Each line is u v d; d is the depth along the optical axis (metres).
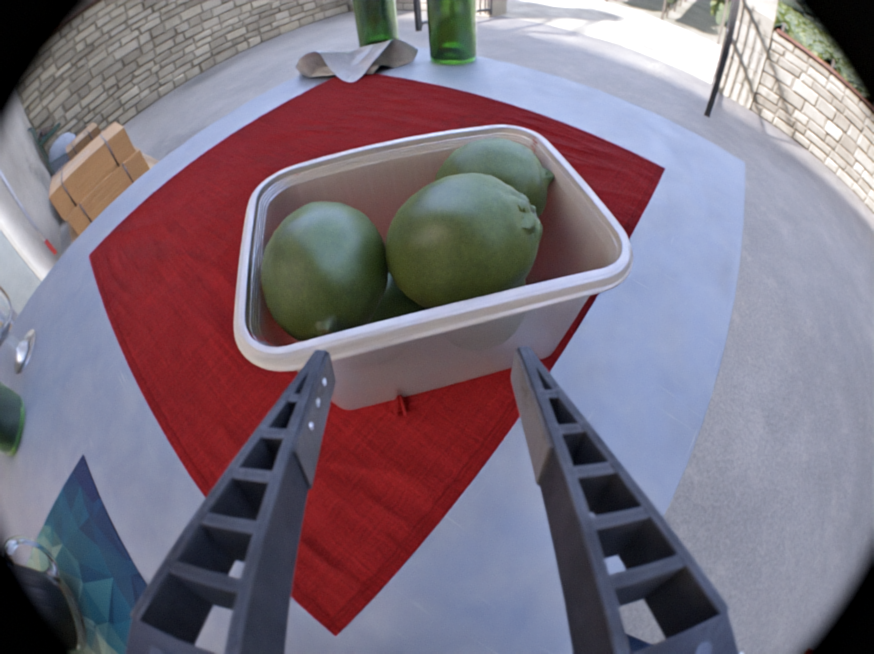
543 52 2.685
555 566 0.175
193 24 2.897
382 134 0.407
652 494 0.191
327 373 0.113
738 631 0.553
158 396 0.237
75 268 0.341
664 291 0.270
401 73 0.532
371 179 0.222
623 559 0.071
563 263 0.217
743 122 2.208
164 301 0.288
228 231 0.331
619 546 0.069
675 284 0.274
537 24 3.490
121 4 1.728
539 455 0.090
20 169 1.163
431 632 0.159
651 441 0.209
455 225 0.137
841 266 1.282
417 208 0.145
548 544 0.183
